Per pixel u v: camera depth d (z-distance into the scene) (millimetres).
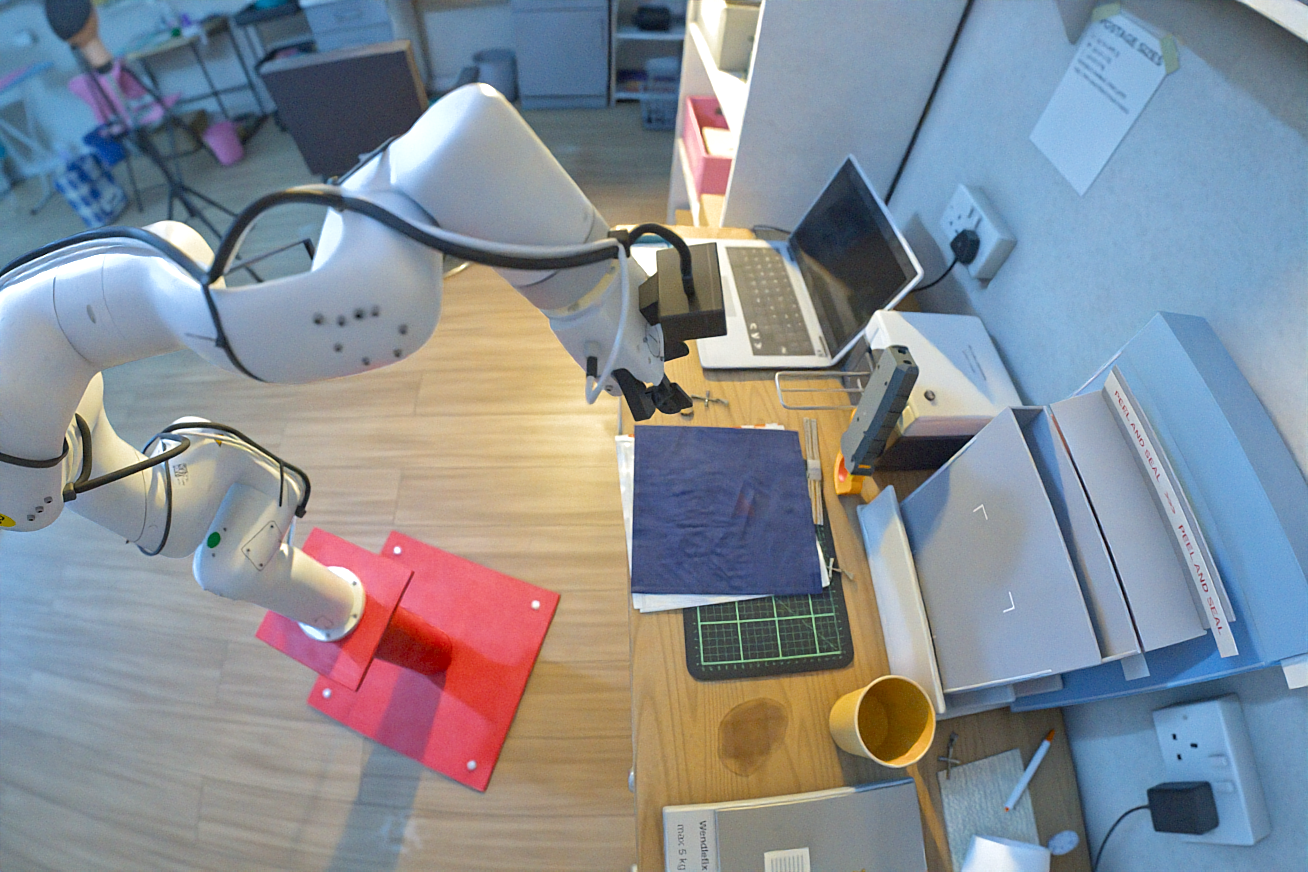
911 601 554
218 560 510
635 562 665
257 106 2832
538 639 1293
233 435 523
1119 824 430
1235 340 352
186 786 1036
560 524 1473
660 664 602
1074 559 383
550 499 1512
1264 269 313
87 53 1129
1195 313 396
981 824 484
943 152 818
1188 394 334
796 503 707
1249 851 269
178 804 1009
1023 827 476
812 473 729
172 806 1003
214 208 2334
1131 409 350
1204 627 281
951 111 775
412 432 1622
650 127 2617
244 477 543
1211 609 270
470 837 1047
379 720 1168
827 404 802
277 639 752
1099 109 475
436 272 270
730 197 1033
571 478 1548
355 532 1441
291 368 256
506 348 1804
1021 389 685
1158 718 388
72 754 1025
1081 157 520
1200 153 359
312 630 755
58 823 918
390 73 1225
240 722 1142
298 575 627
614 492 1527
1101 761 481
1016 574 407
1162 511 329
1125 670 332
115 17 2112
